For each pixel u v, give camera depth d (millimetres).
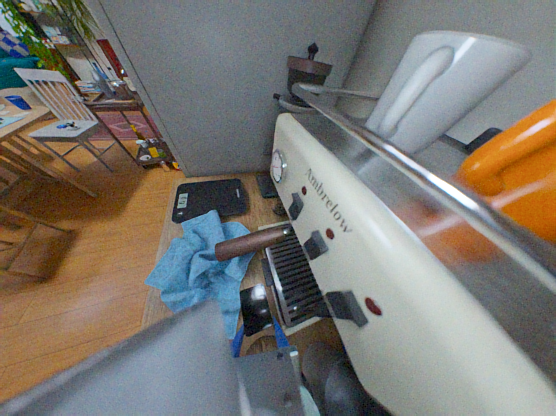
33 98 1952
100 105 1182
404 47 244
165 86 283
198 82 293
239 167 516
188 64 267
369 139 52
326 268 88
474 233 53
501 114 166
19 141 1734
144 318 234
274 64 306
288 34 274
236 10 232
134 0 196
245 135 422
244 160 496
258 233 164
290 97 289
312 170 84
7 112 879
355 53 332
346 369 206
